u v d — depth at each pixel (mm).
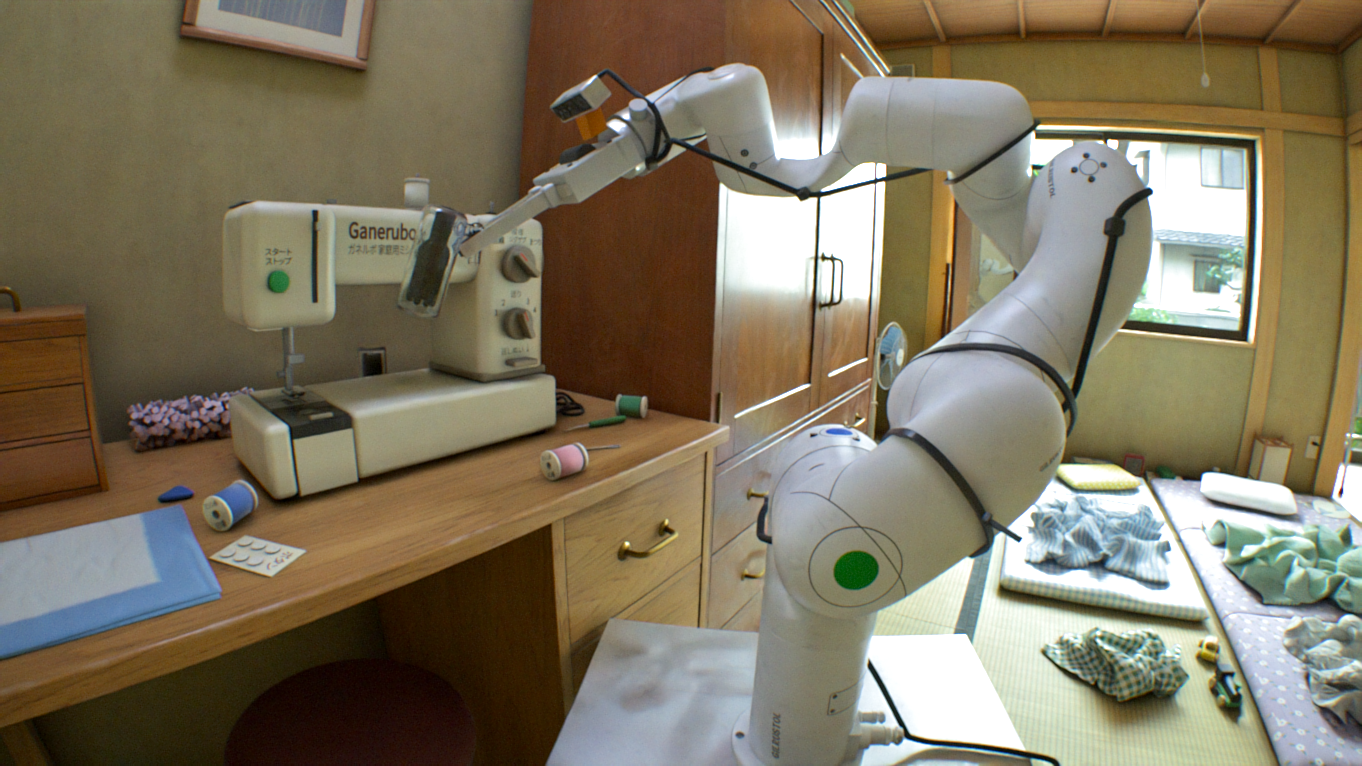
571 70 985
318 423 469
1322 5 1413
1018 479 281
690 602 823
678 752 432
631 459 665
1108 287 326
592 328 996
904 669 546
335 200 558
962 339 373
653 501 715
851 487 301
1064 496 2105
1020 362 347
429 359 962
